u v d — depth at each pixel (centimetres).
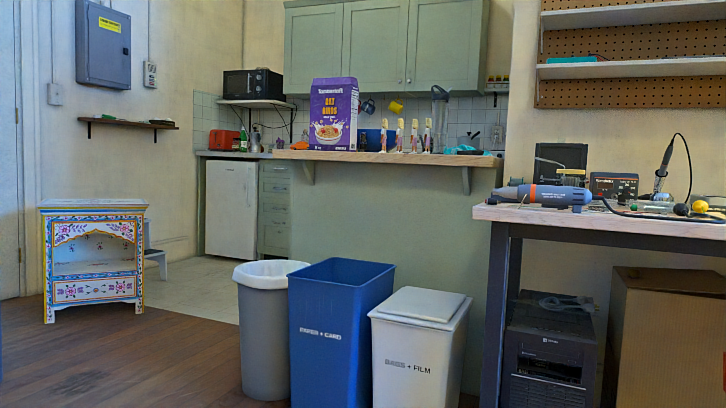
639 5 136.6
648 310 124.4
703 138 149.0
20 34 259.7
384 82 354.6
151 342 213.7
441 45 337.0
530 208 107.3
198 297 284.4
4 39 252.9
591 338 114.4
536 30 165.9
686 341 121.6
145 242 323.4
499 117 354.3
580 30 158.6
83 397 163.5
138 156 339.2
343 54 366.2
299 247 202.5
